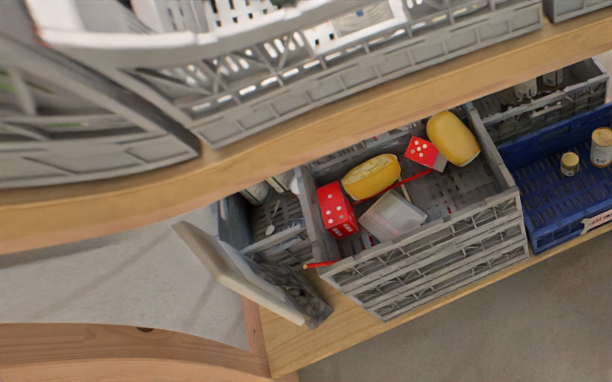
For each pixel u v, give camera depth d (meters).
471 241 0.913
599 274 1.282
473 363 1.173
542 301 1.248
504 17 0.476
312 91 0.448
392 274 0.875
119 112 0.382
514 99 1.387
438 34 0.458
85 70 0.375
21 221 0.430
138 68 0.366
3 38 0.348
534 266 1.299
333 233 0.894
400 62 0.469
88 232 0.483
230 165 0.450
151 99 0.379
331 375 1.165
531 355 1.178
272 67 0.402
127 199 0.434
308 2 0.375
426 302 1.075
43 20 0.351
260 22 0.364
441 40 0.465
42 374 0.652
